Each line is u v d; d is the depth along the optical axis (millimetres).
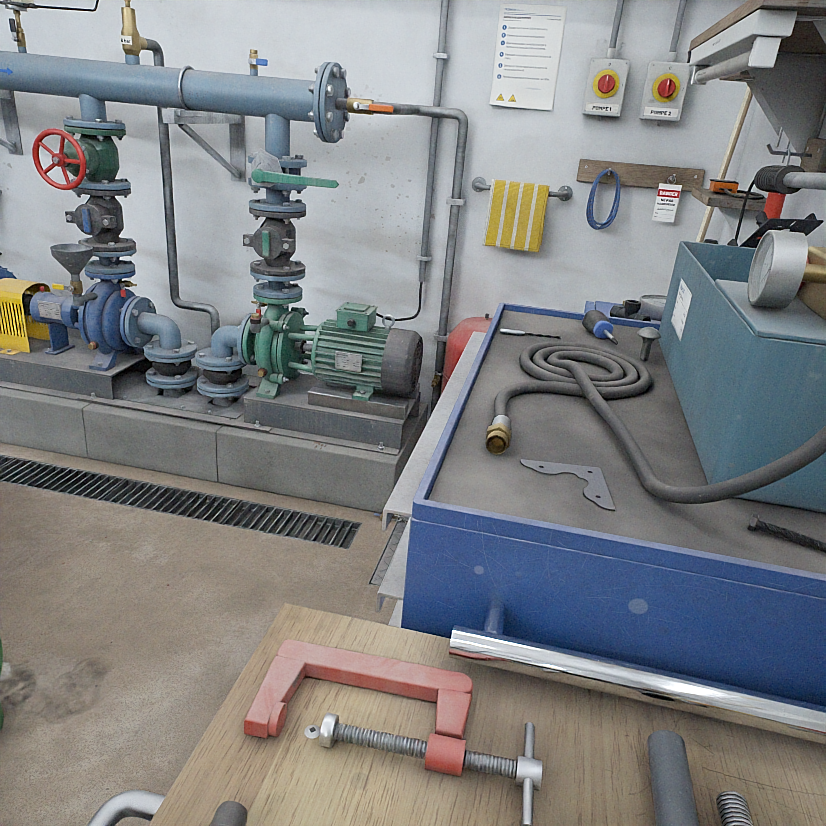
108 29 2539
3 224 2936
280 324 2296
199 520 2217
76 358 2589
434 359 2746
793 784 479
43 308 2535
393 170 2506
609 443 716
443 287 2571
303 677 523
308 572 2019
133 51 2154
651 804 455
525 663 520
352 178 2548
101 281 2459
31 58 2213
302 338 2344
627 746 495
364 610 1888
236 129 2567
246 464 2377
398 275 2648
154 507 2268
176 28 2486
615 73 2173
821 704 549
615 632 566
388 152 2486
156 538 2113
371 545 2165
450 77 2351
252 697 507
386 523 634
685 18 2150
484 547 562
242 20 2427
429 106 2351
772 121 1858
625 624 561
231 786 443
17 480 2374
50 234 2906
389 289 2677
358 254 2651
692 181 2294
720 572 525
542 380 861
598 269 2482
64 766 1404
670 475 661
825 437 517
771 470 535
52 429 2500
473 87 2347
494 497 597
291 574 2004
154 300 2918
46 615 1782
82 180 2165
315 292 2748
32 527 2118
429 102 2395
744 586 525
